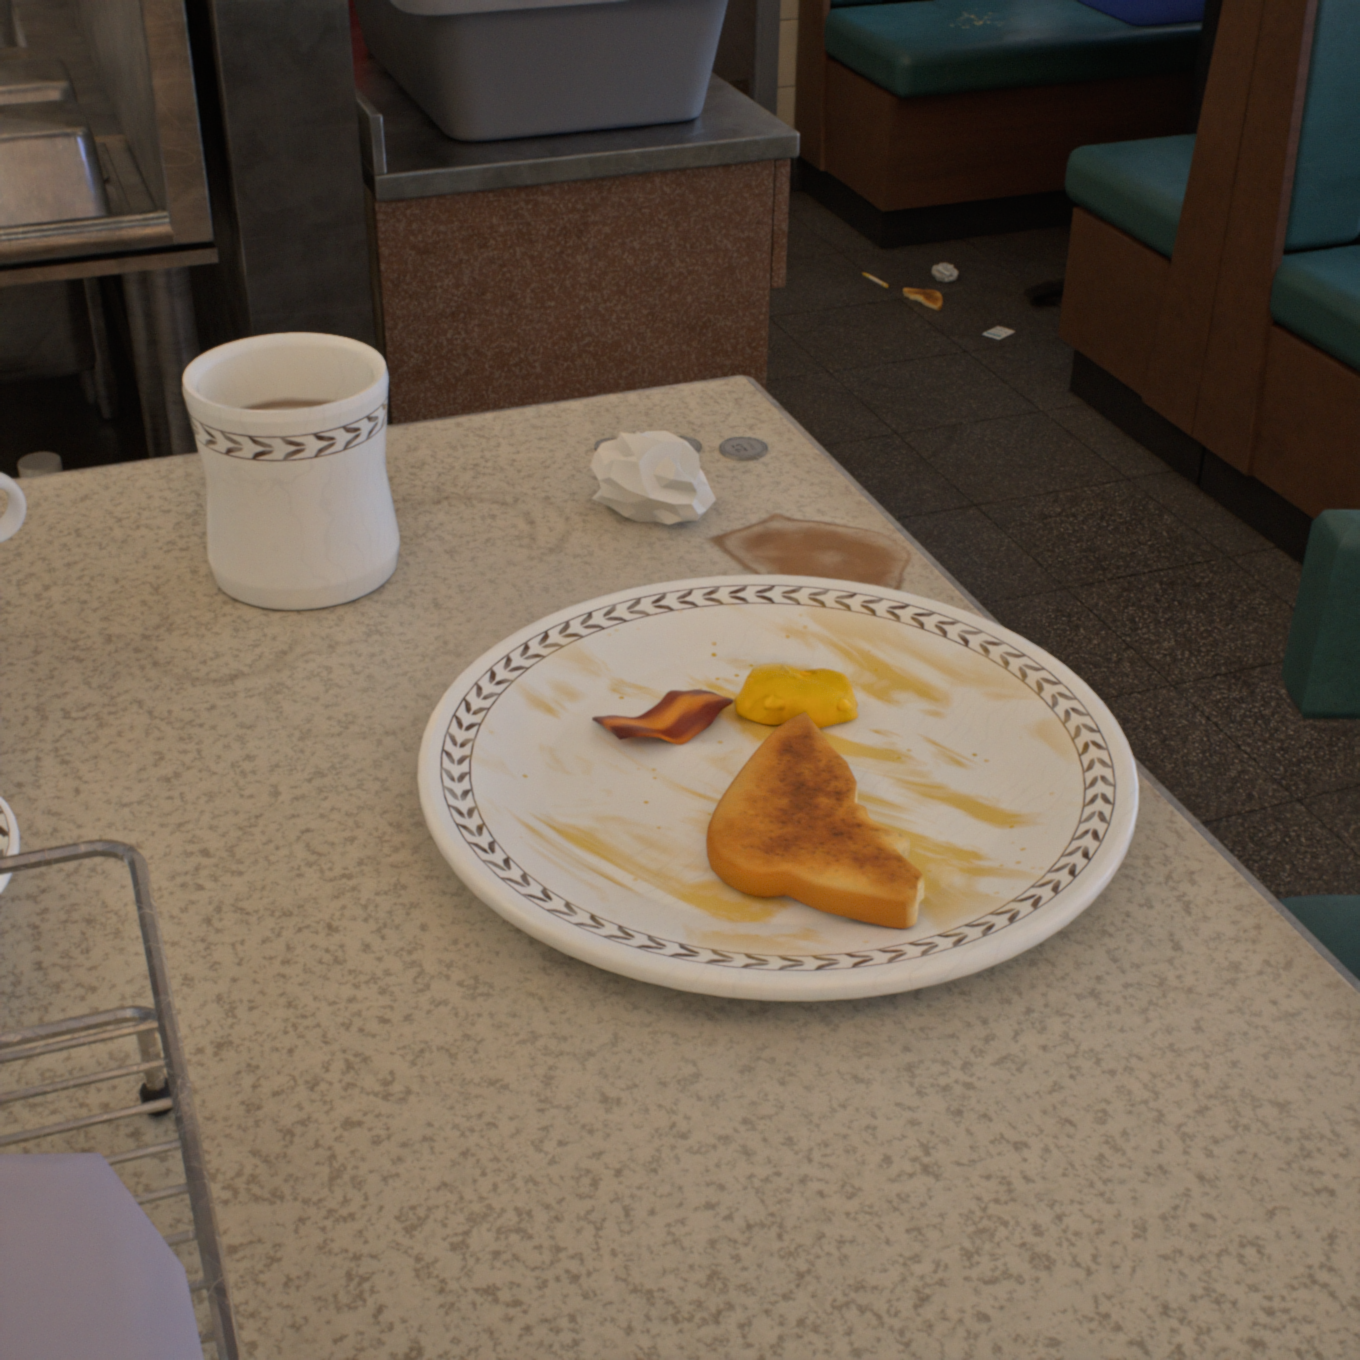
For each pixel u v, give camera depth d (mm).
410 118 2072
